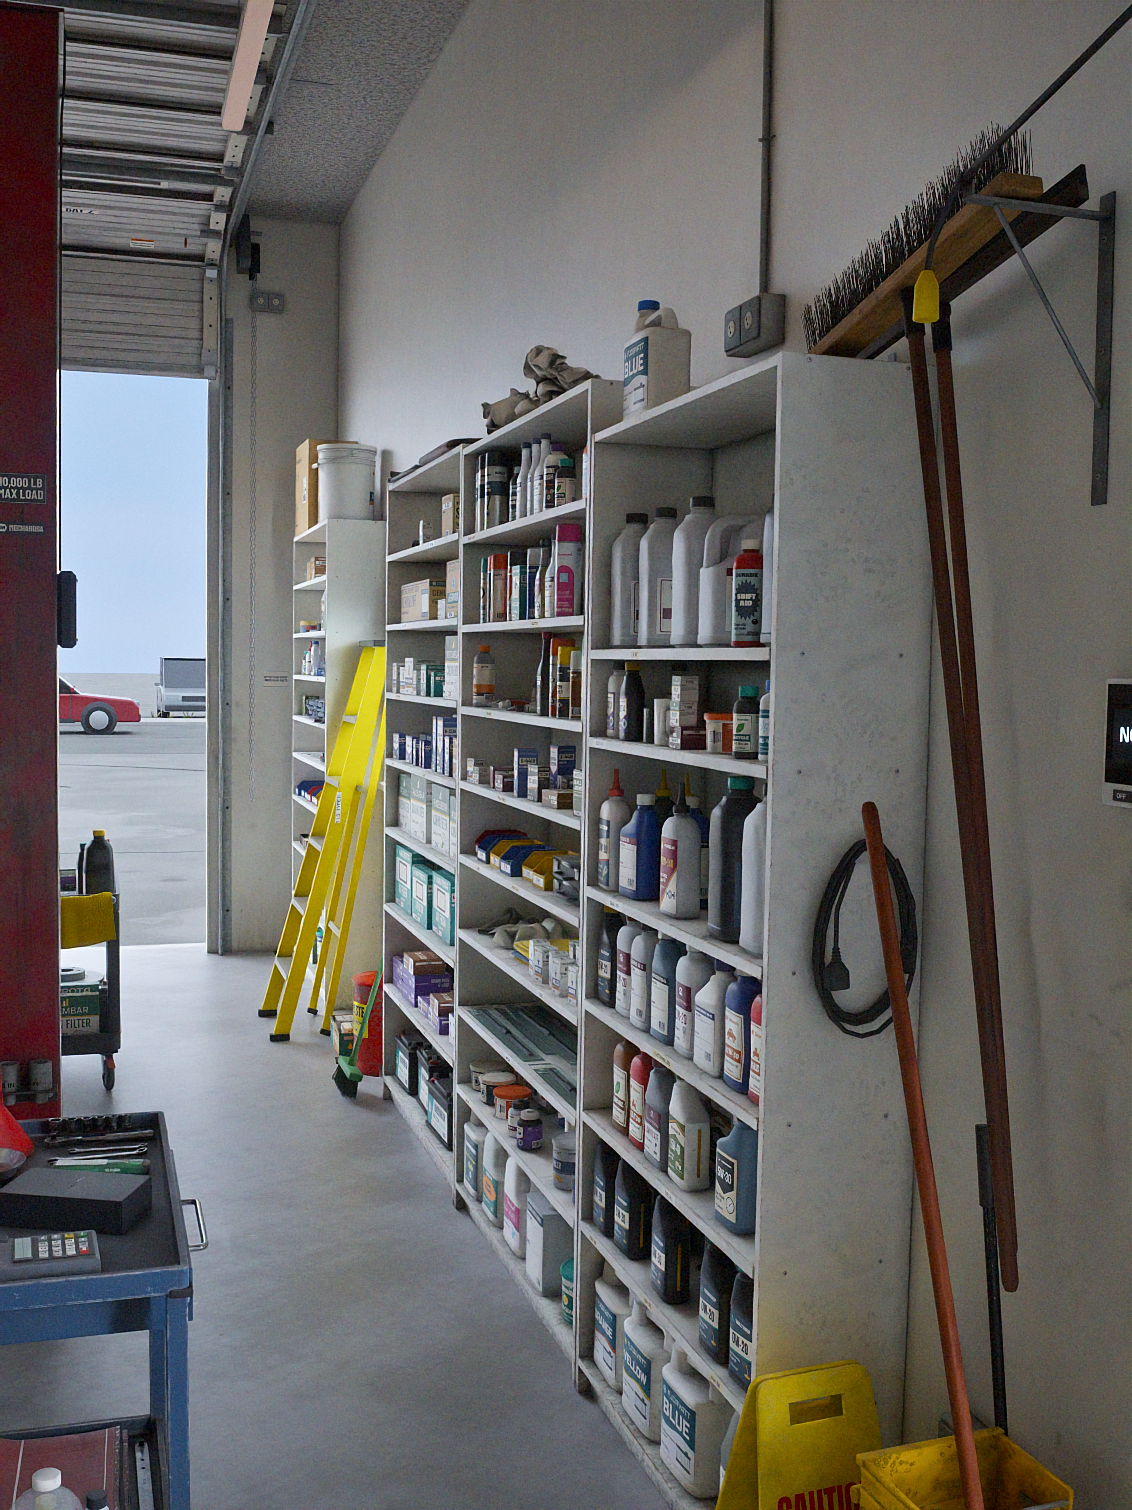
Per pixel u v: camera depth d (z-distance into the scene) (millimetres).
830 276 2900
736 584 2705
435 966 5444
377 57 6212
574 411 3712
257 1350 3689
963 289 2341
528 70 4896
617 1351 3313
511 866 4118
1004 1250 2068
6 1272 2143
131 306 8235
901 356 2648
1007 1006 2350
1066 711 2204
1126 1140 2075
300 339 8616
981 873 2288
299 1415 3371
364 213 7856
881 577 2519
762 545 2621
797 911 2514
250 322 8524
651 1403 3100
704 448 3425
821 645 2494
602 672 3396
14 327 4027
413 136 6655
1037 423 2266
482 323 5486
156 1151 2789
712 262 3452
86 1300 2143
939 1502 2133
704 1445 2879
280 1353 3676
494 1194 4293
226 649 8606
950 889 2507
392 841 5783
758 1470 2285
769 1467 2286
